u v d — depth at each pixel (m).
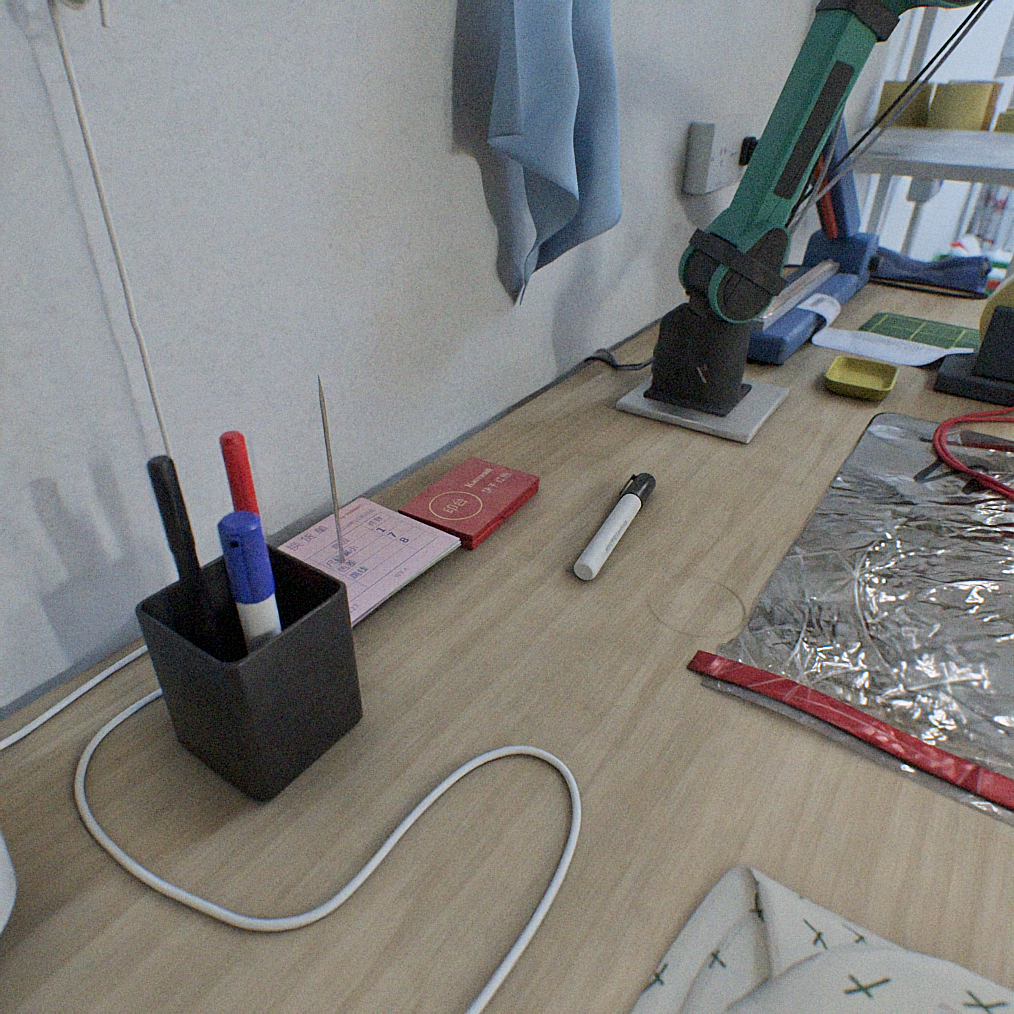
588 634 0.477
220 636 0.400
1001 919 0.324
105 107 0.375
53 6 0.319
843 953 0.293
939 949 0.313
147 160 0.401
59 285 0.384
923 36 1.774
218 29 0.410
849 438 0.722
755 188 0.665
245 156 0.448
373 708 0.422
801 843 0.354
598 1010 0.291
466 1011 0.291
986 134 1.410
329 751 0.396
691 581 0.526
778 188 0.654
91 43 0.361
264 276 0.486
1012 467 0.676
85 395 0.414
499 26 0.595
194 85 0.409
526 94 0.588
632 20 0.755
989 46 3.066
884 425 0.748
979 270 1.682
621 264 0.911
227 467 0.332
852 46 0.602
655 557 0.550
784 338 0.853
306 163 0.485
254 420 0.518
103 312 0.407
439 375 0.678
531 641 0.471
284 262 0.496
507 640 0.471
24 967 0.302
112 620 0.475
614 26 0.731
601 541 0.538
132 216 0.403
